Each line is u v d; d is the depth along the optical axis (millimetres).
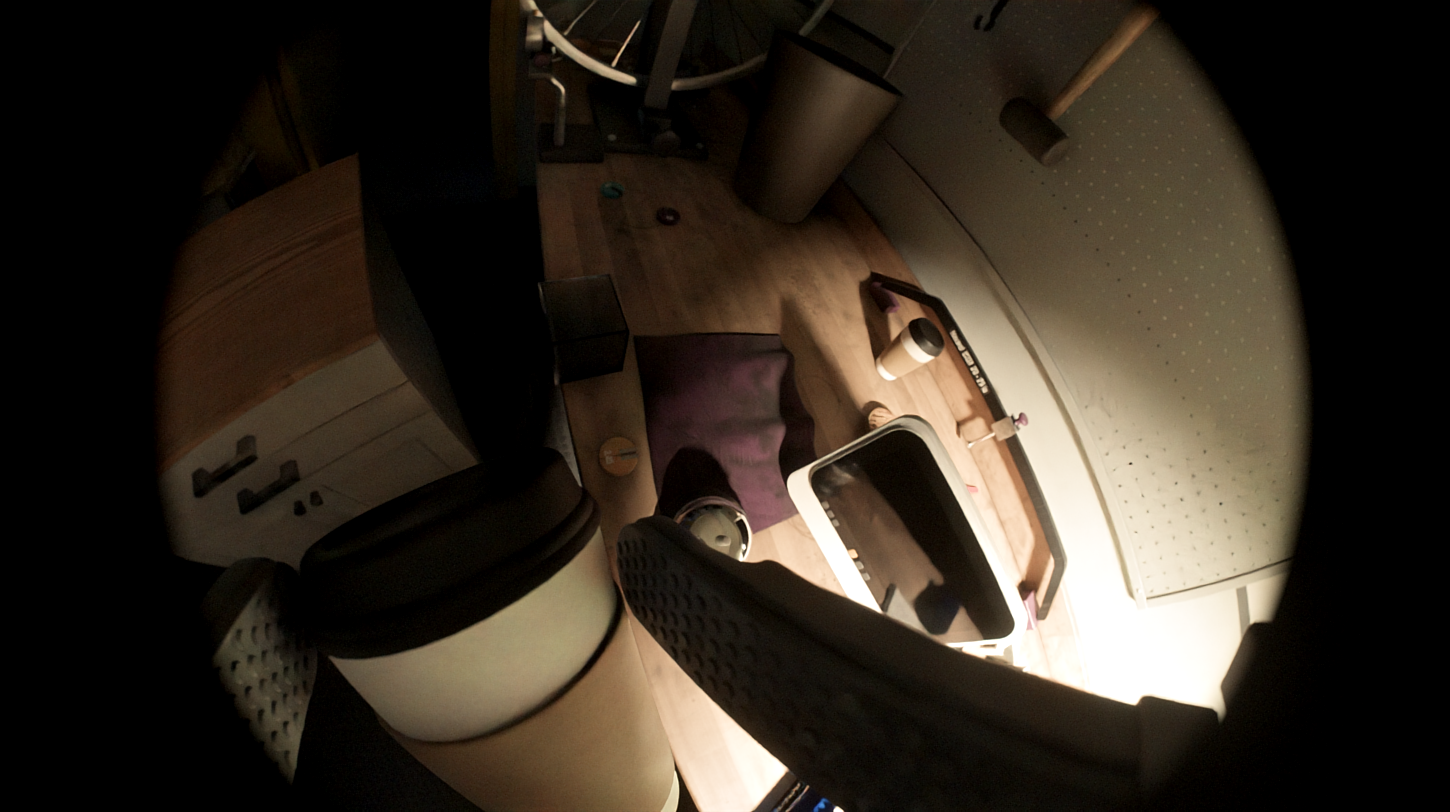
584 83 691
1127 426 339
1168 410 285
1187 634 240
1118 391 355
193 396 221
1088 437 389
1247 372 184
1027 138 329
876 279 686
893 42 497
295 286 364
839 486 339
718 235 570
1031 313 442
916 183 553
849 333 577
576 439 352
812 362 516
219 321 274
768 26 760
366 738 541
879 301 638
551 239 448
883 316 638
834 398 501
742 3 814
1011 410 511
